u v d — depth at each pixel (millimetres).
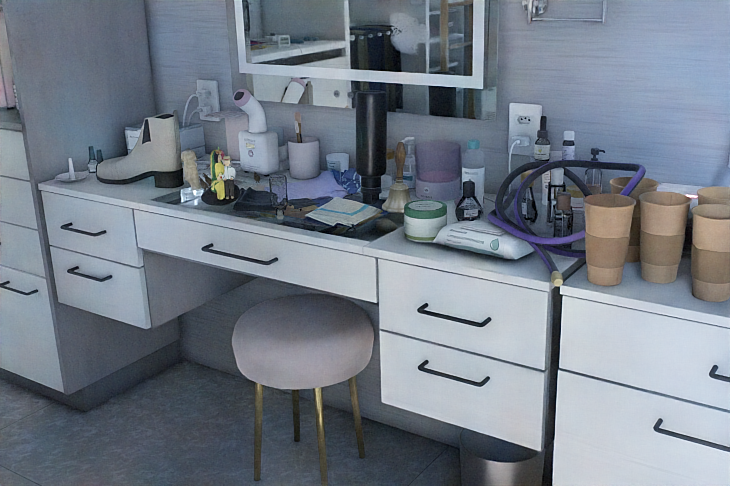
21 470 2351
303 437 2471
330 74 2235
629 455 1543
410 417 2464
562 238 1571
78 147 2456
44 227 2402
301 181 2211
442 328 1700
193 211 2032
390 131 2223
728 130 1751
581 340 1532
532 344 1592
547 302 1550
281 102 2404
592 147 1925
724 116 1747
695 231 1412
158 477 2300
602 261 1490
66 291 2414
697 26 1728
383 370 1821
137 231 2158
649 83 1814
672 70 1780
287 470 2314
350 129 2294
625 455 1547
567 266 1607
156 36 2610
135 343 2761
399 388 1809
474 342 1666
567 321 1537
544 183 1920
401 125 2198
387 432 2483
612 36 1830
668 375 1456
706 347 1404
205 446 2440
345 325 2110
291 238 1858
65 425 2574
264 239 1911
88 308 2376
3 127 2371
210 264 2064
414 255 1691
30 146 2324
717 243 1386
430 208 1760
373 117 1955
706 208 1448
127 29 2535
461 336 1679
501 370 1648
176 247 2090
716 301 1426
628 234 1486
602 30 1838
